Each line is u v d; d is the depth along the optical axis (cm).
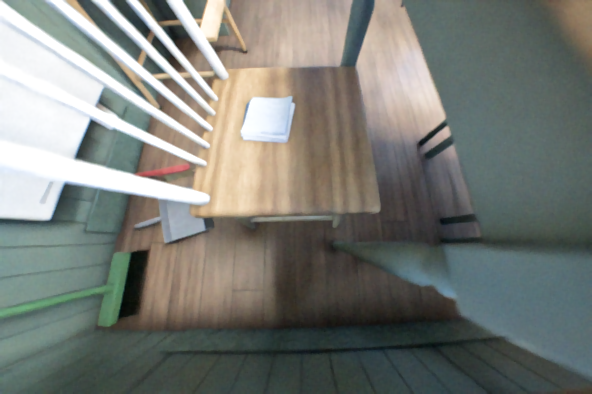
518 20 8.4
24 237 46.0
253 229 72.0
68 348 50.4
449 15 12.5
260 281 67.3
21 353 44.2
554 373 36.8
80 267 58.8
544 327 7.0
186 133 27.8
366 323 63.0
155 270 68.3
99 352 49.0
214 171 31.5
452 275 11.9
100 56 65.7
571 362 6.2
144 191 19.5
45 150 45.5
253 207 29.6
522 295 7.8
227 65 100.8
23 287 45.4
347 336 55.9
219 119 34.8
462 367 40.8
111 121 17.8
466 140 11.8
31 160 11.5
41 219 44.7
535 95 8.0
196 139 29.9
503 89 9.3
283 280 67.5
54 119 47.3
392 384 37.4
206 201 29.4
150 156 83.3
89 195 62.2
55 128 47.6
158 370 42.6
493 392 33.5
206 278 67.6
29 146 42.5
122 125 18.7
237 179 31.0
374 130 87.1
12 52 39.5
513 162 9.0
